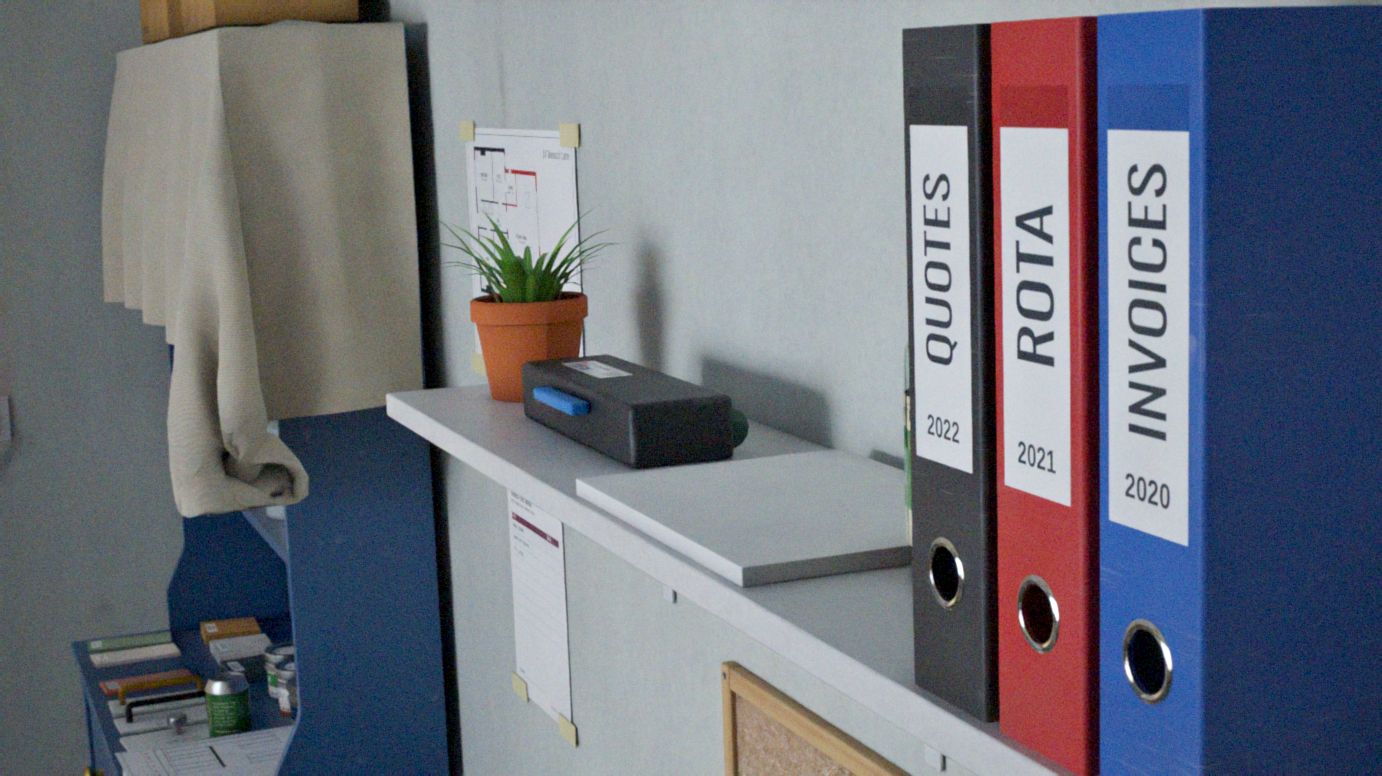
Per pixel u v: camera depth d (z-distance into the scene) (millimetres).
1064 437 812
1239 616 742
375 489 2677
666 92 1827
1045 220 810
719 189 1732
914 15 1379
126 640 3646
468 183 2469
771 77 1610
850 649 1019
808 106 1551
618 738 2132
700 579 1188
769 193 1635
